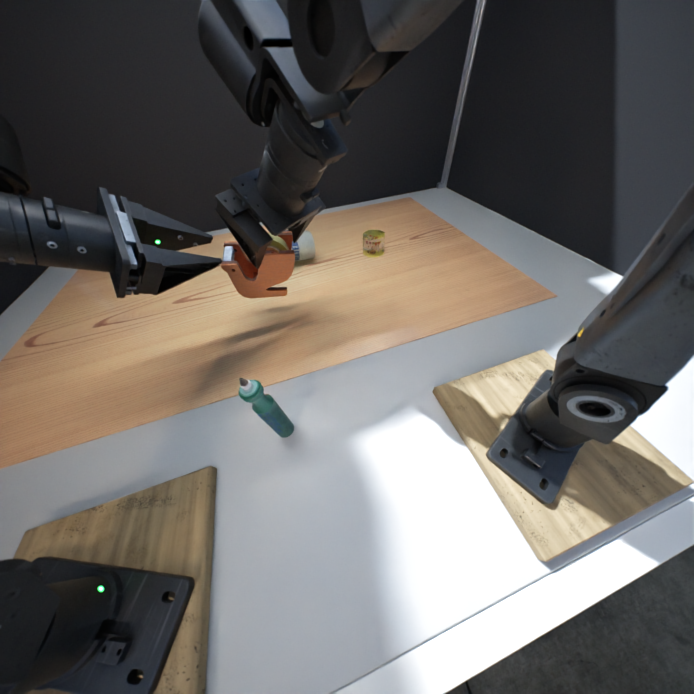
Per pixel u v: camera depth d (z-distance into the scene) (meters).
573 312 0.459
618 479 0.265
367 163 0.822
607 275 0.527
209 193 0.742
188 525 0.262
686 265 0.126
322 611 0.225
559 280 0.526
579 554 0.239
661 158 0.423
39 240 0.208
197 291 0.582
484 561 0.240
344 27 0.139
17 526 0.285
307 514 0.275
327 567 0.244
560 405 0.222
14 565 0.163
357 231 0.743
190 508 0.272
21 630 0.156
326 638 0.214
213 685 0.201
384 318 0.478
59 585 0.194
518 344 0.417
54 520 0.287
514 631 0.211
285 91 0.196
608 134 0.478
